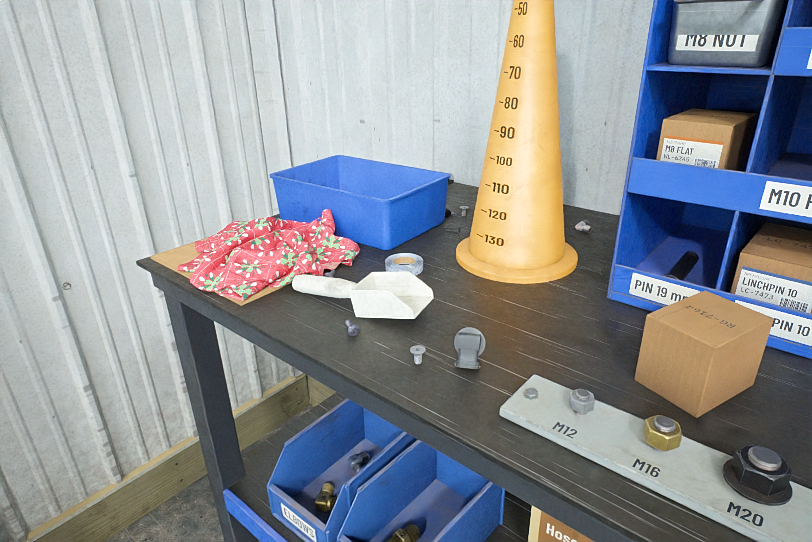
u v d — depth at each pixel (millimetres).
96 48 1136
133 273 1340
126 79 1211
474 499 793
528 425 457
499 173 699
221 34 1350
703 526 371
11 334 1168
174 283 740
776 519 362
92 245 1248
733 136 545
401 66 1191
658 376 493
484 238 737
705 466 406
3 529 1262
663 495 394
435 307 659
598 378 524
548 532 775
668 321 476
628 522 375
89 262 1251
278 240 818
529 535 801
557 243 732
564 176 1029
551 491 406
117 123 1203
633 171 594
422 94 1180
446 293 691
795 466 418
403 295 662
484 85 1074
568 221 921
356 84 1297
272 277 704
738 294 583
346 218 841
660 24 549
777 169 665
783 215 517
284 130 1504
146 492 1511
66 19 1094
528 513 916
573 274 734
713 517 373
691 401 469
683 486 389
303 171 973
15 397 1207
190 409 1556
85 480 1386
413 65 1167
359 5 1192
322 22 1301
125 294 1335
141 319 1388
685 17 528
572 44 935
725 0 464
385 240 809
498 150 694
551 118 673
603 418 456
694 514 380
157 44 1242
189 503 1564
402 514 915
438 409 488
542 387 496
